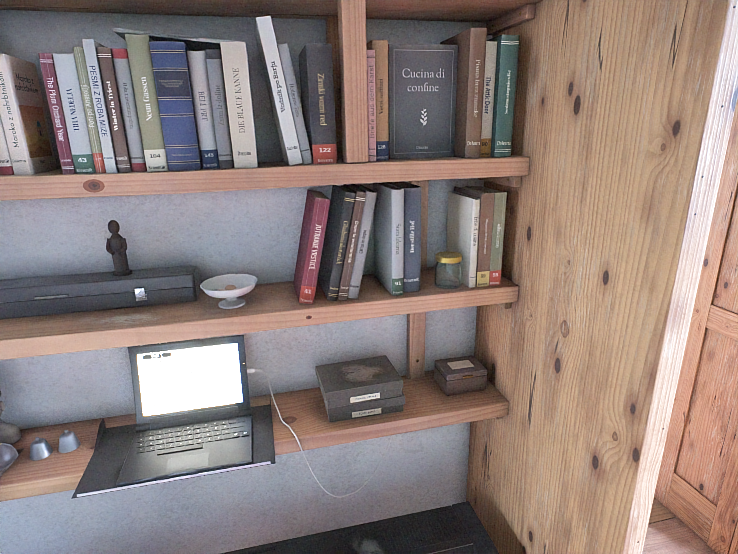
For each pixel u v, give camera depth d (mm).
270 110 998
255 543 1323
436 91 947
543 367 978
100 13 879
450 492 1439
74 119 763
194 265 1057
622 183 723
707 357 1907
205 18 921
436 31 1030
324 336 1184
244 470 1245
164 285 967
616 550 810
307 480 1302
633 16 674
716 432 1898
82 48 740
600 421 821
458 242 1066
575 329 865
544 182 917
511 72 910
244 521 1293
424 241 1141
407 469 1373
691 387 1981
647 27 653
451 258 1004
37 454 965
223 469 920
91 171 792
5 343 824
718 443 1893
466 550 1100
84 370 1068
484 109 938
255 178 841
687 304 666
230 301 959
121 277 959
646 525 791
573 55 804
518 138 992
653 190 668
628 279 728
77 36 882
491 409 1125
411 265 997
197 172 815
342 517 1369
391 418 1079
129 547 1232
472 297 1020
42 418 1078
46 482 917
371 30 999
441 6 897
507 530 1204
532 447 1049
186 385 1063
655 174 662
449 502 1450
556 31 842
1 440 999
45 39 871
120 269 965
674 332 676
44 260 981
